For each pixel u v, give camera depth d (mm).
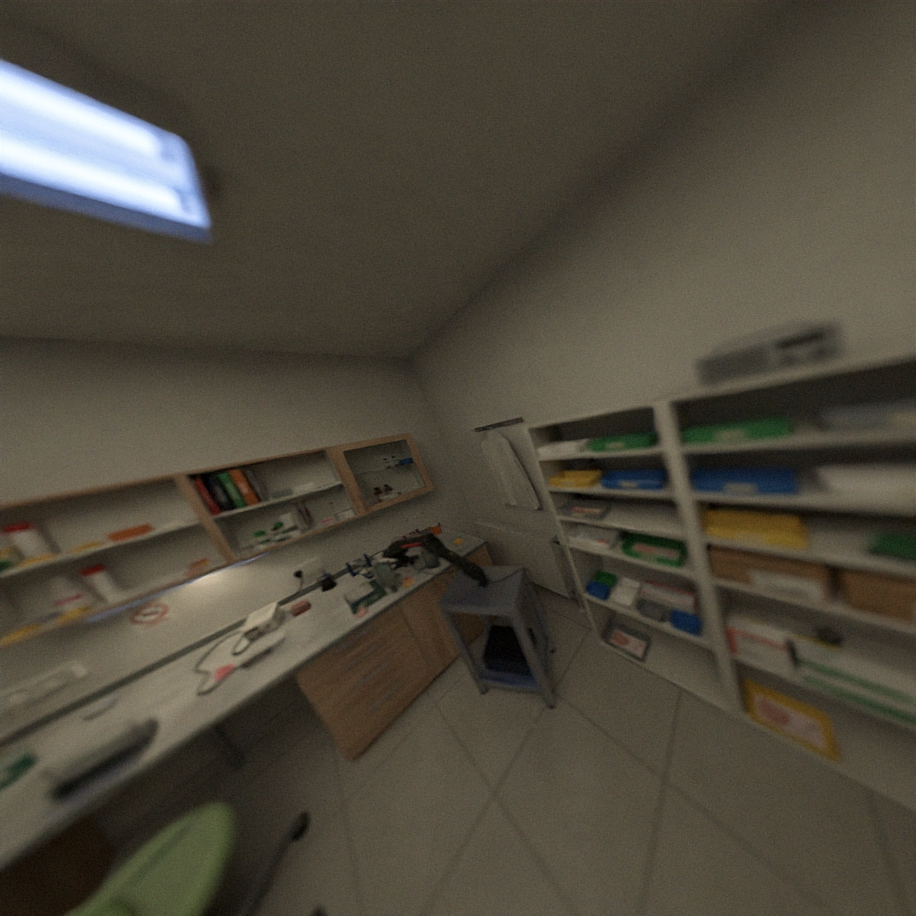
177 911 554
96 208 573
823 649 722
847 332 611
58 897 775
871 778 699
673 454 715
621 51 536
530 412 1393
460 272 1143
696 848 698
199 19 395
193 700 864
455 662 1438
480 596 1134
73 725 869
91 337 1042
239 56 437
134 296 886
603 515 1011
